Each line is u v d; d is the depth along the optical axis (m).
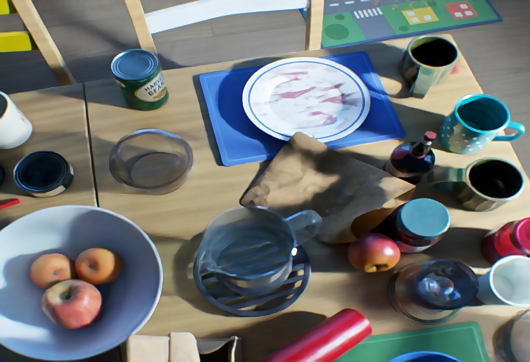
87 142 0.870
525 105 1.756
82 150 0.863
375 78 0.912
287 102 0.884
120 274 0.750
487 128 0.846
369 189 0.788
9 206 0.817
